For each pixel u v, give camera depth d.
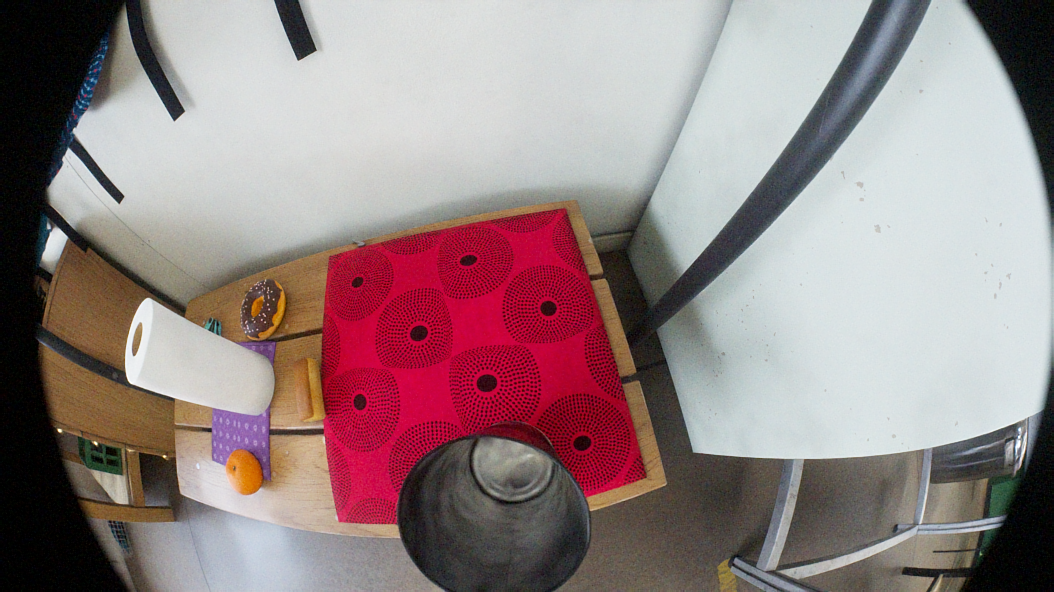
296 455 0.275
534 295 0.390
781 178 0.147
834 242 0.214
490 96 0.335
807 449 0.259
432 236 0.423
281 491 0.247
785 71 0.199
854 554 0.279
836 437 0.214
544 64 0.307
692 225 0.476
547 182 0.515
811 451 0.252
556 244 0.425
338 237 0.486
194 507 0.326
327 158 0.333
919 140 0.084
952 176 0.061
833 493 0.480
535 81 0.328
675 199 0.507
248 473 0.218
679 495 0.527
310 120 0.269
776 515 0.395
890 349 0.153
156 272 0.293
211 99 0.156
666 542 0.478
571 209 0.457
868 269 0.176
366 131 0.322
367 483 0.274
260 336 0.317
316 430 0.543
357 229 0.486
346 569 0.397
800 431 0.276
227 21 0.093
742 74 0.261
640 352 0.670
